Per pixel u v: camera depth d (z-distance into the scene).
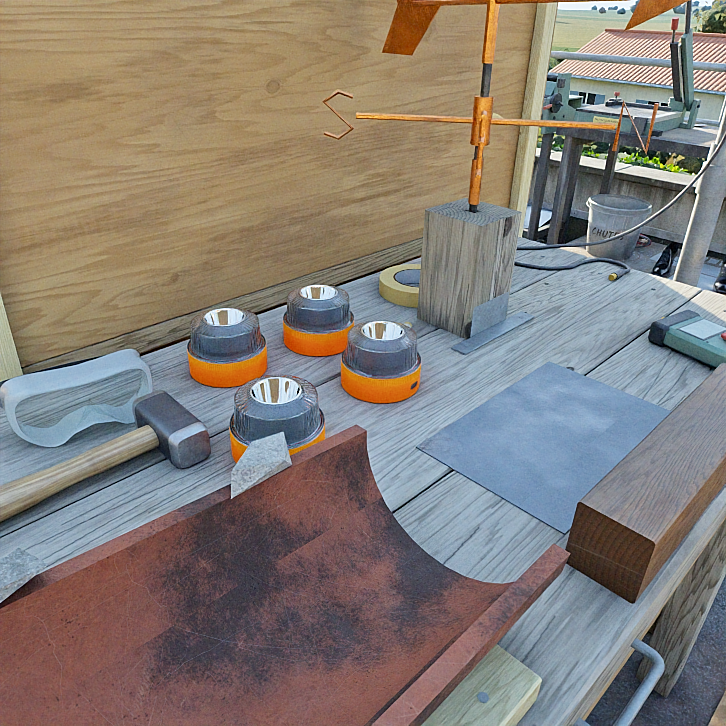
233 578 0.460
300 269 1.124
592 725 1.276
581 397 0.778
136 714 0.390
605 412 0.749
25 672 0.371
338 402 0.758
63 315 0.844
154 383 0.787
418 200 1.287
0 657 0.363
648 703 1.319
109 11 0.746
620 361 0.864
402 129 1.177
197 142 0.891
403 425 0.720
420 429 0.714
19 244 0.771
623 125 2.752
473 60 1.248
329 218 1.128
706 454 0.569
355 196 1.154
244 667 0.429
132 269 0.892
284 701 0.411
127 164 0.831
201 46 0.843
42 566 0.364
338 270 1.196
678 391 0.798
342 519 0.526
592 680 0.451
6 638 0.365
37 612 0.375
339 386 0.790
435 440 0.693
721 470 0.583
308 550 0.499
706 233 1.307
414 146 1.218
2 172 0.729
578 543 0.527
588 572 0.530
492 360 0.858
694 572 1.181
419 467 0.654
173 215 0.906
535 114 1.428
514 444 0.690
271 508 0.486
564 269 1.165
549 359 0.864
